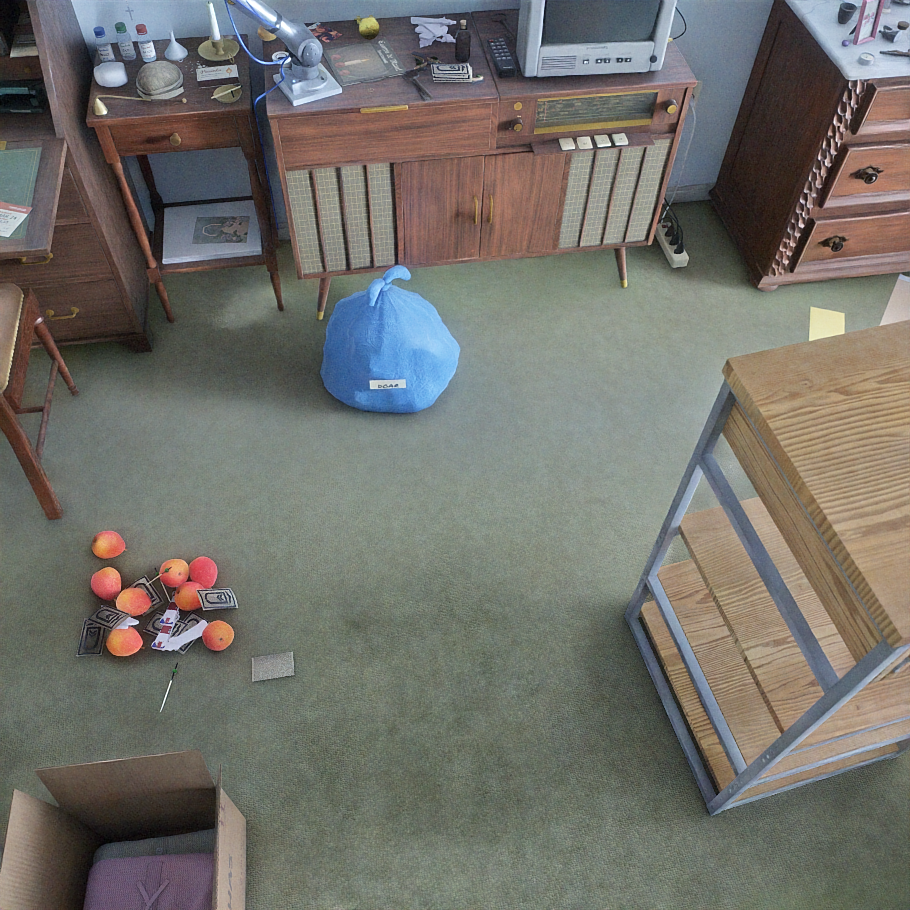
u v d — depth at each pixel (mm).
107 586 2123
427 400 2482
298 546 2268
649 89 2238
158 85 2180
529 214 2517
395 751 1958
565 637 2129
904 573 1142
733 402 1438
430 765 1941
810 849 1851
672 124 2359
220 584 2198
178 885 1643
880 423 1292
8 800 1881
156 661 2074
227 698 2024
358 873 1808
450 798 1900
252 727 1985
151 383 2589
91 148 2263
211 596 2122
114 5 2276
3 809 1870
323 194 2350
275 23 2004
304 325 2742
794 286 2888
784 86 2557
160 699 2020
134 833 1823
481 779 1925
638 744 1977
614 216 2585
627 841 1854
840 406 1310
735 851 1846
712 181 3098
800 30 2428
